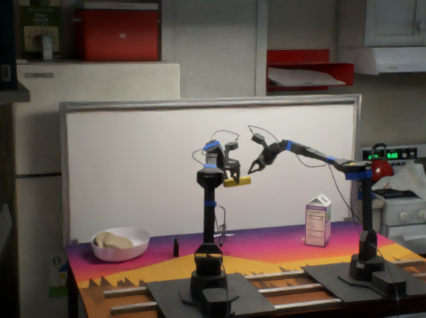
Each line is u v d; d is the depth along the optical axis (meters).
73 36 3.566
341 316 2.513
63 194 3.093
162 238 3.262
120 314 2.416
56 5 3.392
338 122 3.467
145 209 3.252
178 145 3.241
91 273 2.805
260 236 3.306
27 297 3.246
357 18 4.095
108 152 3.148
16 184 3.138
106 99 3.192
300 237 3.298
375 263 2.634
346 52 4.241
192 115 3.233
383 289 2.546
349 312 2.520
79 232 3.178
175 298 2.488
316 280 2.690
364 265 2.638
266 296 2.581
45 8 3.385
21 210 3.161
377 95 4.504
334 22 4.307
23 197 3.153
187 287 2.567
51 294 3.280
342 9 4.249
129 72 3.203
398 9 4.079
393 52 4.001
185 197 3.300
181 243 3.190
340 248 3.145
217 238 3.269
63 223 3.139
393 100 4.550
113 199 3.197
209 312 2.332
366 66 4.041
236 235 3.318
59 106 3.035
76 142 3.096
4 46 1.264
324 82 4.113
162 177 3.247
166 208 3.282
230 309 2.348
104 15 3.323
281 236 3.310
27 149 3.119
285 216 3.478
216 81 3.796
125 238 3.111
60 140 3.076
